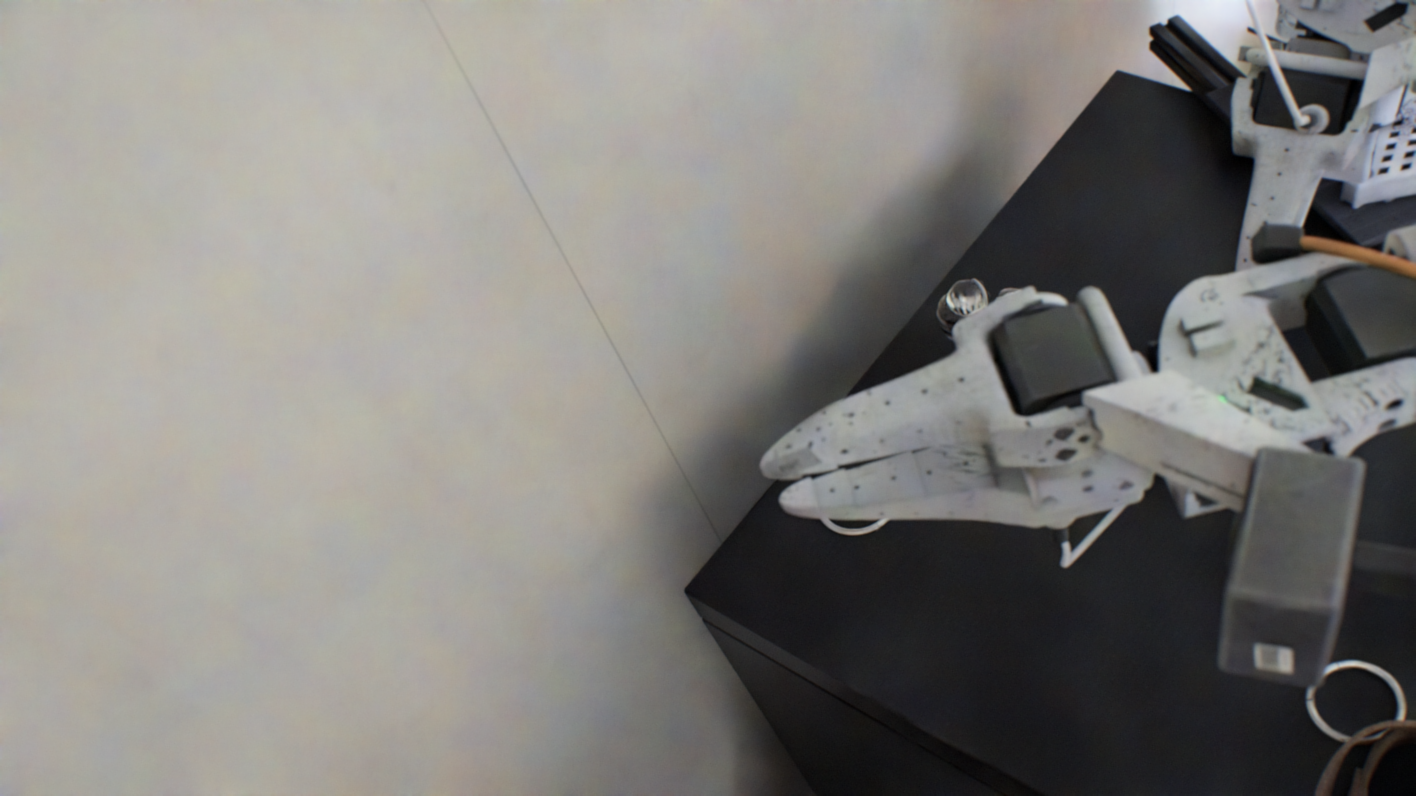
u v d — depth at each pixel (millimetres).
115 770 531
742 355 761
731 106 652
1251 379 355
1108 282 723
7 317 413
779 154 702
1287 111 500
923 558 656
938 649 628
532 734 766
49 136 399
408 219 525
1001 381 384
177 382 474
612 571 755
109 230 428
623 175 613
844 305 827
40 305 420
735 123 660
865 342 871
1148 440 337
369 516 582
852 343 858
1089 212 753
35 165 399
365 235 511
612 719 832
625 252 639
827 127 725
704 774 976
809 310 797
